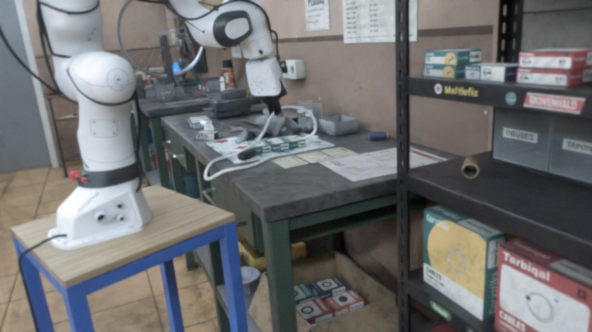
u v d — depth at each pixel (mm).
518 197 789
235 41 1156
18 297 2354
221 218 1029
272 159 1346
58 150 4933
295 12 2037
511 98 687
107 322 2079
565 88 618
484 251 830
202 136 1689
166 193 1232
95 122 930
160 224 1022
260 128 1821
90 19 901
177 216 1061
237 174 1224
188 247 976
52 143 4887
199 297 2225
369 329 1331
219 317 1819
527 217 707
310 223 1054
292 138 1469
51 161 4922
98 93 874
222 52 3238
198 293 2261
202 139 1693
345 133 1589
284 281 1049
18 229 1057
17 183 4470
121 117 953
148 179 3325
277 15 2228
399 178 979
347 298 1550
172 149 2163
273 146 1410
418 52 1332
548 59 652
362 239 1842
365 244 1826
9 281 2529
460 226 879
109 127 946
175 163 2329
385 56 1482
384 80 1511
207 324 2008
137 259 896
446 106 1265
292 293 1065
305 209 1017
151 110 2411
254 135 1641
